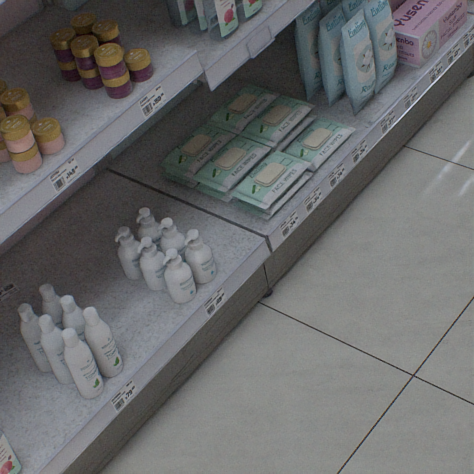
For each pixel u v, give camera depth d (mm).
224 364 2132
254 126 2299
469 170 2434
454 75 2608
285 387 2063
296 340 2146
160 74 1814
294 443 1964
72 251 2177
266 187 2143
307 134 2294
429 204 2374
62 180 1687
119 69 1744
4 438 1720
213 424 2027
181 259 1966
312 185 2202
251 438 1988
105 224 2222
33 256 2186
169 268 1967
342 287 2232
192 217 2191
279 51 2587
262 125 2296
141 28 2031
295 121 2296
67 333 1788
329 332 2147
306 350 2123
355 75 2269
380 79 2363
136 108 1773
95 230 2213
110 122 1735
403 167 2481
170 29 2010
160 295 2040
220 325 2136
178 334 1974
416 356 2065
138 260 2051
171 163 2266
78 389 1870
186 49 1858
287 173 2164
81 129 1735
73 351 1798
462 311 2129
